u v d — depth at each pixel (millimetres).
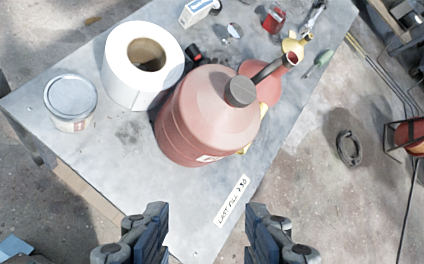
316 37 982
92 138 535
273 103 768
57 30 1314
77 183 1011
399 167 2246
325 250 1638
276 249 110
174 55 553
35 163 1091
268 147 727
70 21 1357
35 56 1232
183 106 450
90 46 590
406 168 2288
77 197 1138
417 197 2232
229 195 632
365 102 2307
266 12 897
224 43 757
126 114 581
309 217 1659
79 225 1110
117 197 523
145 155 572
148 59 604
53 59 1264
